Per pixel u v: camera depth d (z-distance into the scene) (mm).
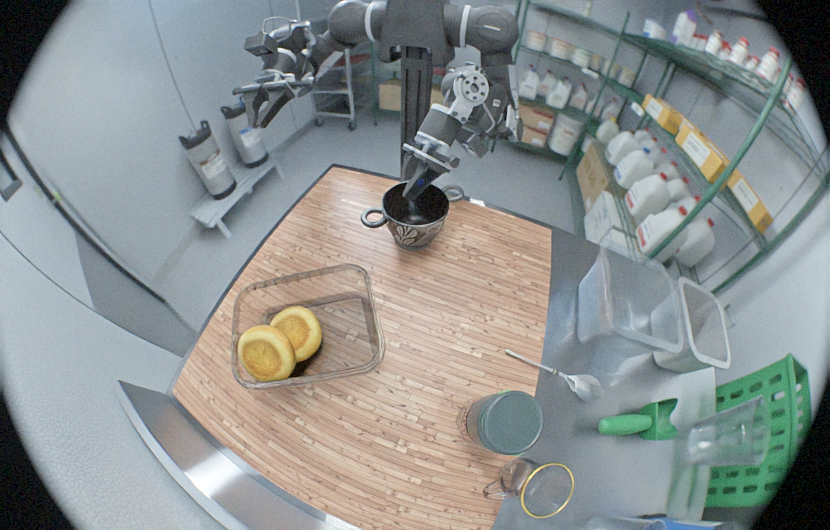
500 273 383
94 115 425
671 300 284
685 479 145
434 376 293
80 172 467
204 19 735
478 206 469
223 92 1230
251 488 172
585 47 1345
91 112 398
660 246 593
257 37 229
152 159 934
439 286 367
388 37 367
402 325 331
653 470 180
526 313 345
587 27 1174
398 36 362
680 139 501
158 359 370
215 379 262
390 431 252
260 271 368
